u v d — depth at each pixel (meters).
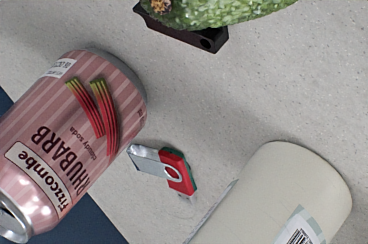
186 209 0.639
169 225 0.677
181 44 0.494
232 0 0.303
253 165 0.492
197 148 0.566
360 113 0.442
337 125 0.460
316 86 0.448
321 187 0.478
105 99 0.523
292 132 0.489
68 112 0.513
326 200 0.478
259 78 0.472
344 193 0.487
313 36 0.422
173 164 0.580
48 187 0.498
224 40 0.459
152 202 0.666
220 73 0.491
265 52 0.453
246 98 0.493
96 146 0.519
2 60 0.647
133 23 0.508
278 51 0.446
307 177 0.478
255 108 0.494
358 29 0.400
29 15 0.575
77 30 0.551
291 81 0.457
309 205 0.472
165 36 0.497
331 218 0.481
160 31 0.473
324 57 0.428
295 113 0.475
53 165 0.501
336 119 0.457
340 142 0.469
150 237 0.716
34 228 0.507
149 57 0.523
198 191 0.608
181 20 0.304
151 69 0.531
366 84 0.424
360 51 0.410
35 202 0.496
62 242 1.114
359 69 0.419
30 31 0.589
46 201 0.498
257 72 0.469
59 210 0.509
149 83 0.544
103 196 0.714
